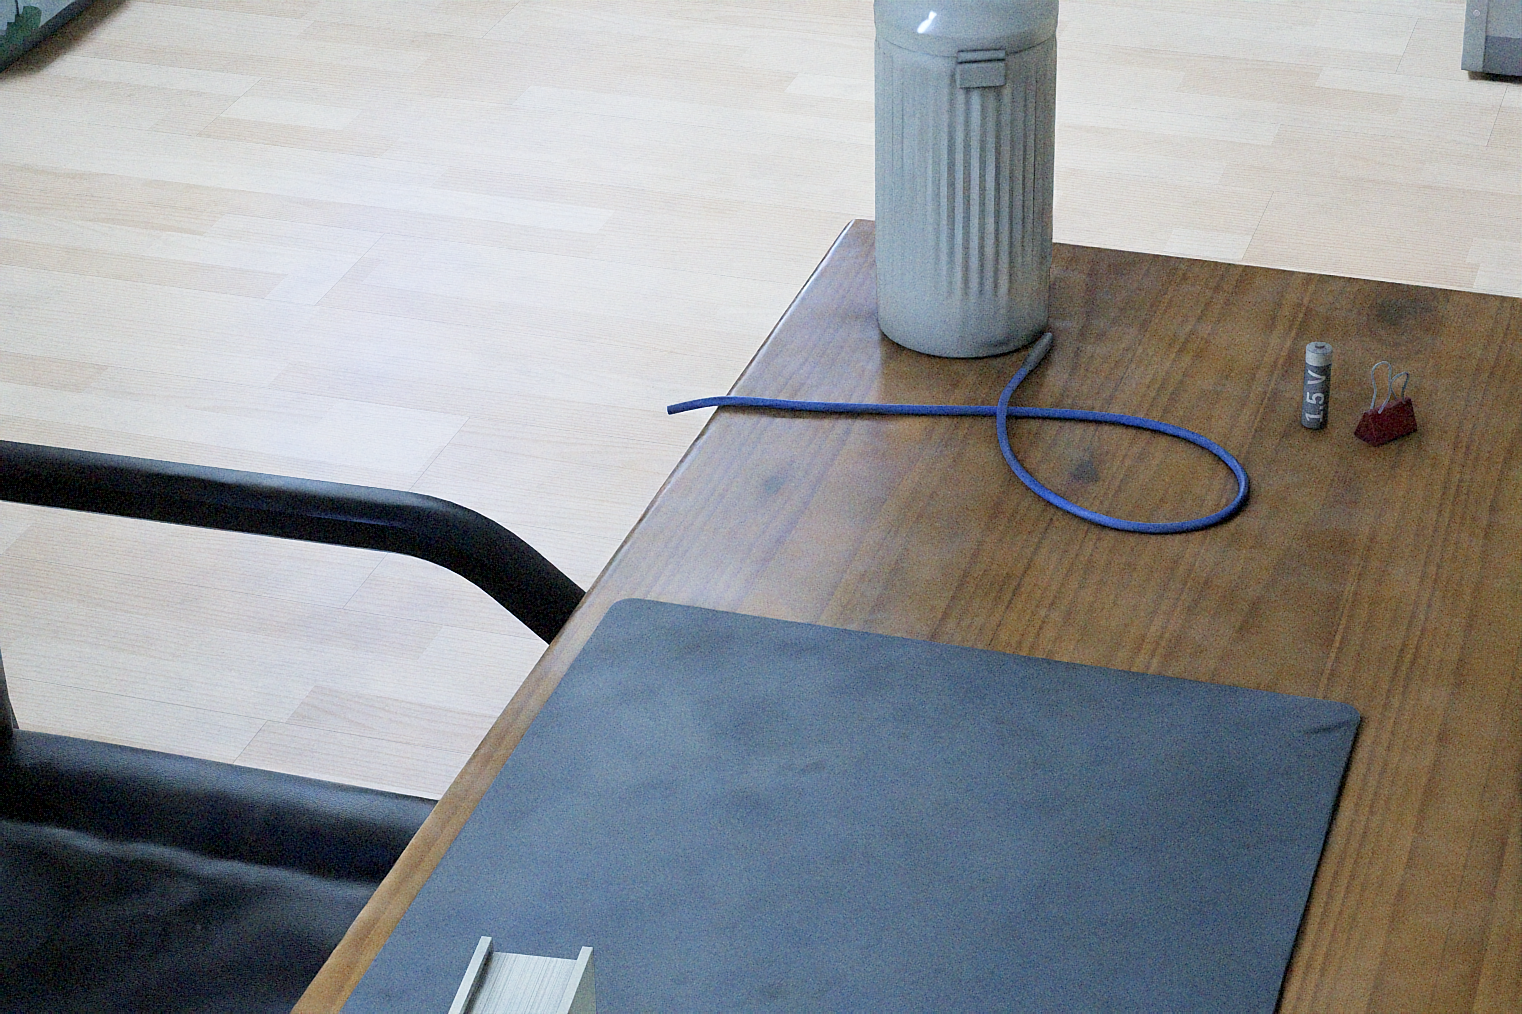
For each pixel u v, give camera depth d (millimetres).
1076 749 1635
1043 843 1568
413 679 3100
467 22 4486
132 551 3309
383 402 3566
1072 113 4188
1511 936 1506
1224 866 1550
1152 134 4129
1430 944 1502
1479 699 1671
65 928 1808
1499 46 4219
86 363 3656
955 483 1867
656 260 3850
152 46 4434
